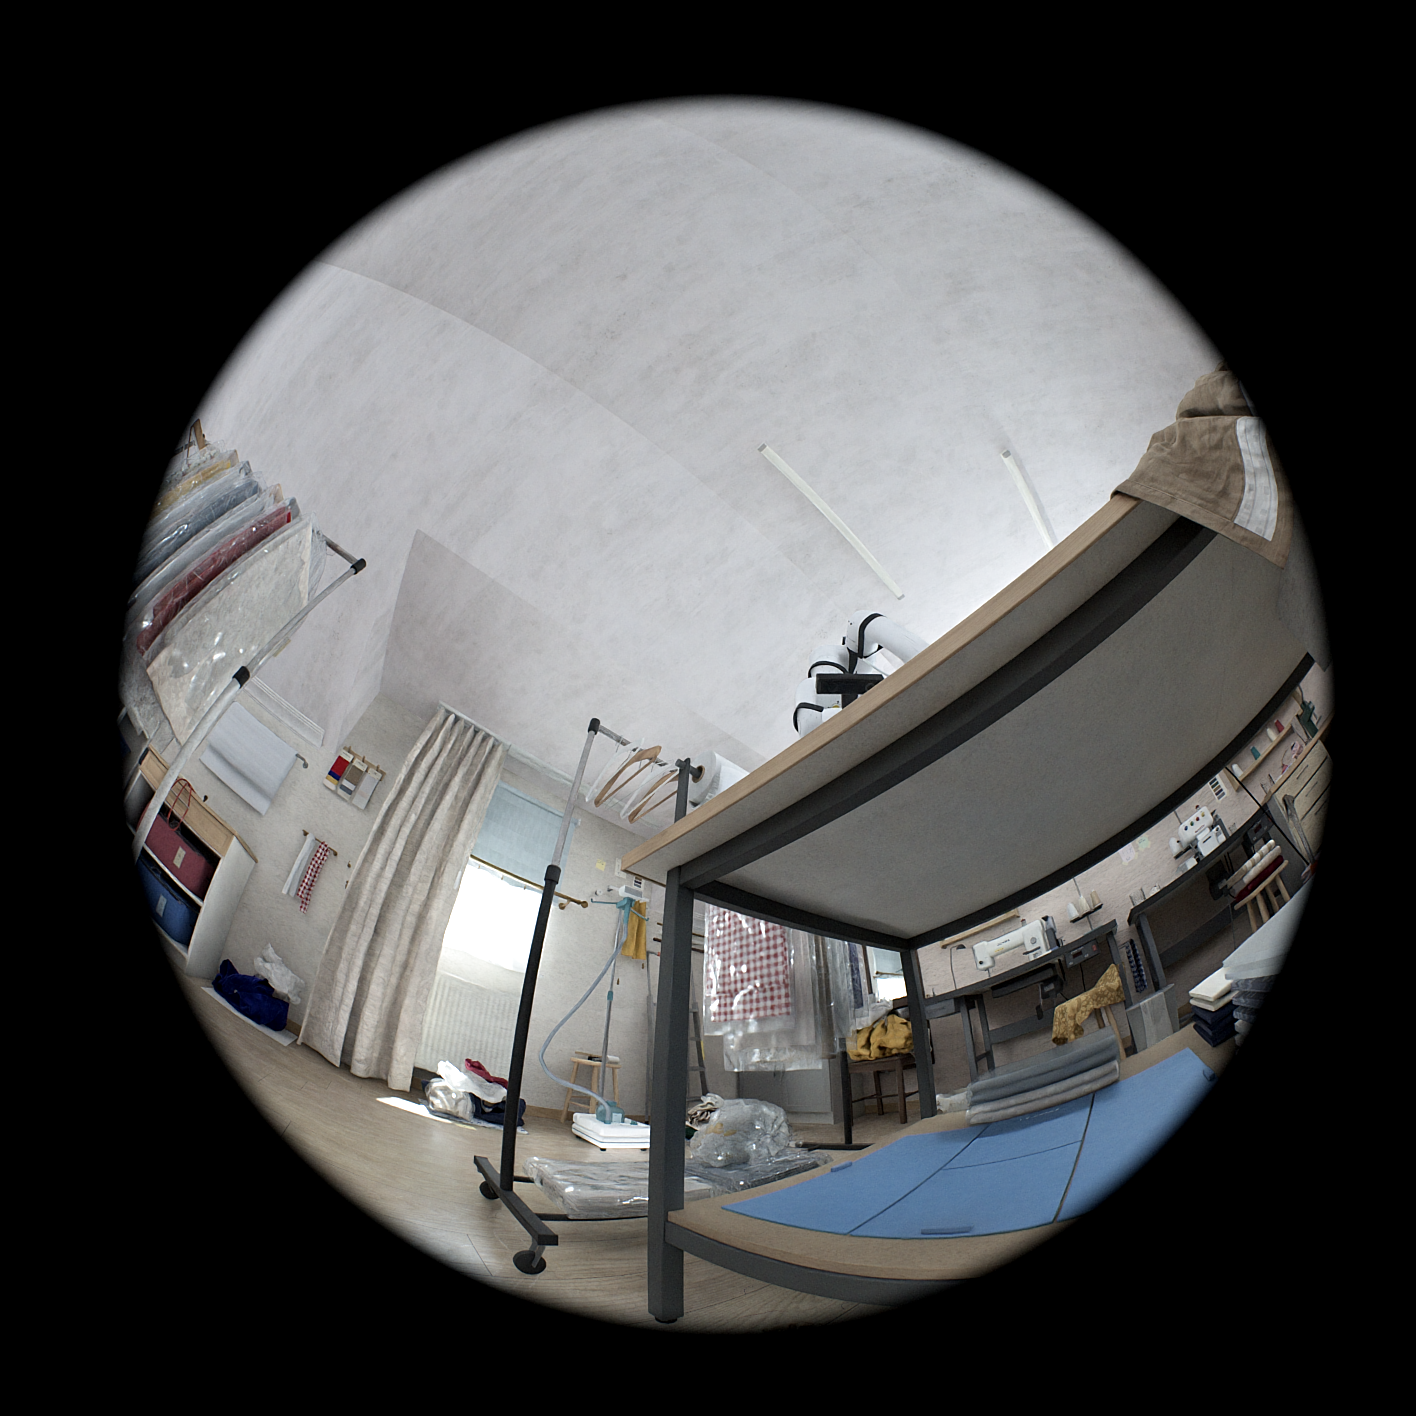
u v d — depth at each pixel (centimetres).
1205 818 108.0
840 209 85.0
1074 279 69.2
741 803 59.4
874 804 60.1
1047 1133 28.8
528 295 113.4
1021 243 67.7
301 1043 77.4
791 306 127.0
